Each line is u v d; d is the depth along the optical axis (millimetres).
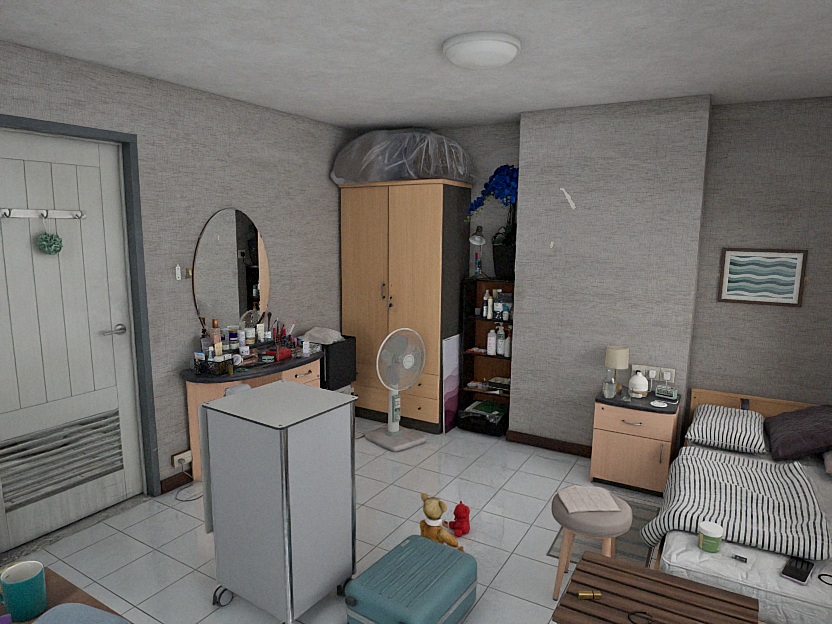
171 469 3215
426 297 4025
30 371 2582
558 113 3553
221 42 2336
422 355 3940
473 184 4270
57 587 1218
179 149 3071
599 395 3349
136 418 3086
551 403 3844
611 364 3420
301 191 3968
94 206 2778
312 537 2071
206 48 2414
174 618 2146
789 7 1875
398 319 4178
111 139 2723
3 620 1035
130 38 2277
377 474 3468
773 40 2207
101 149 2776
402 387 3872
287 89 3136
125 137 2785
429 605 1939
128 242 2922
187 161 3124
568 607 1700
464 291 4171
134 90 2807
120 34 2228
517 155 4059
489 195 3956
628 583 1809
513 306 3984
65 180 2642
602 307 3576
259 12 2007
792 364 3338
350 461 2224
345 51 2455
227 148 3360
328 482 2120
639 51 2394
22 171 2473
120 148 2836
